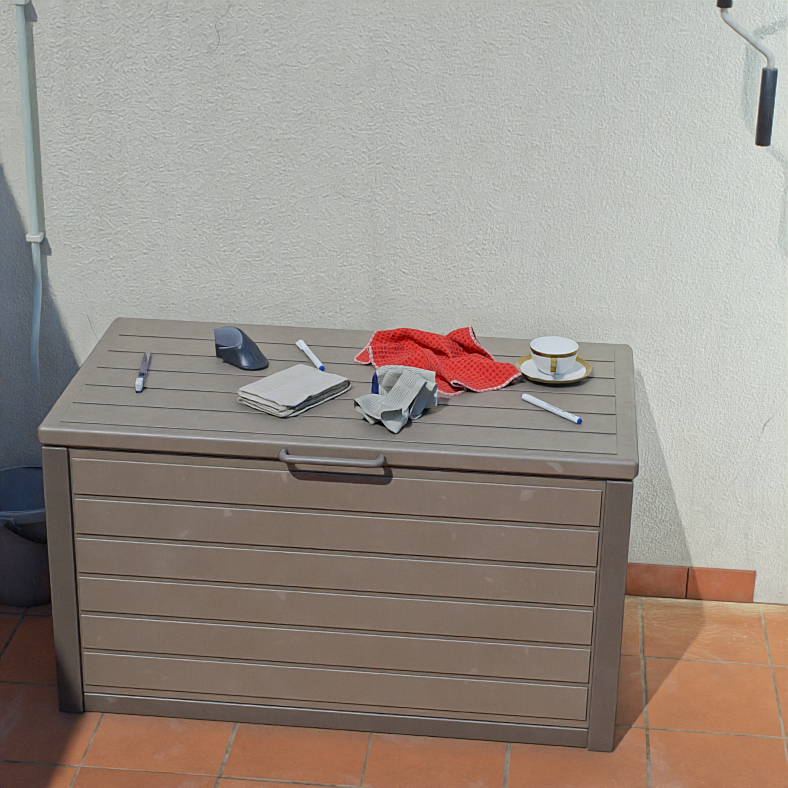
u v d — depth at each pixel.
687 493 3.488
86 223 3.395
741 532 3.509
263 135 3.291
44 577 3.473
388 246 3.351
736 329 3.345
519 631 3.000
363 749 3.069
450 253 3.344
